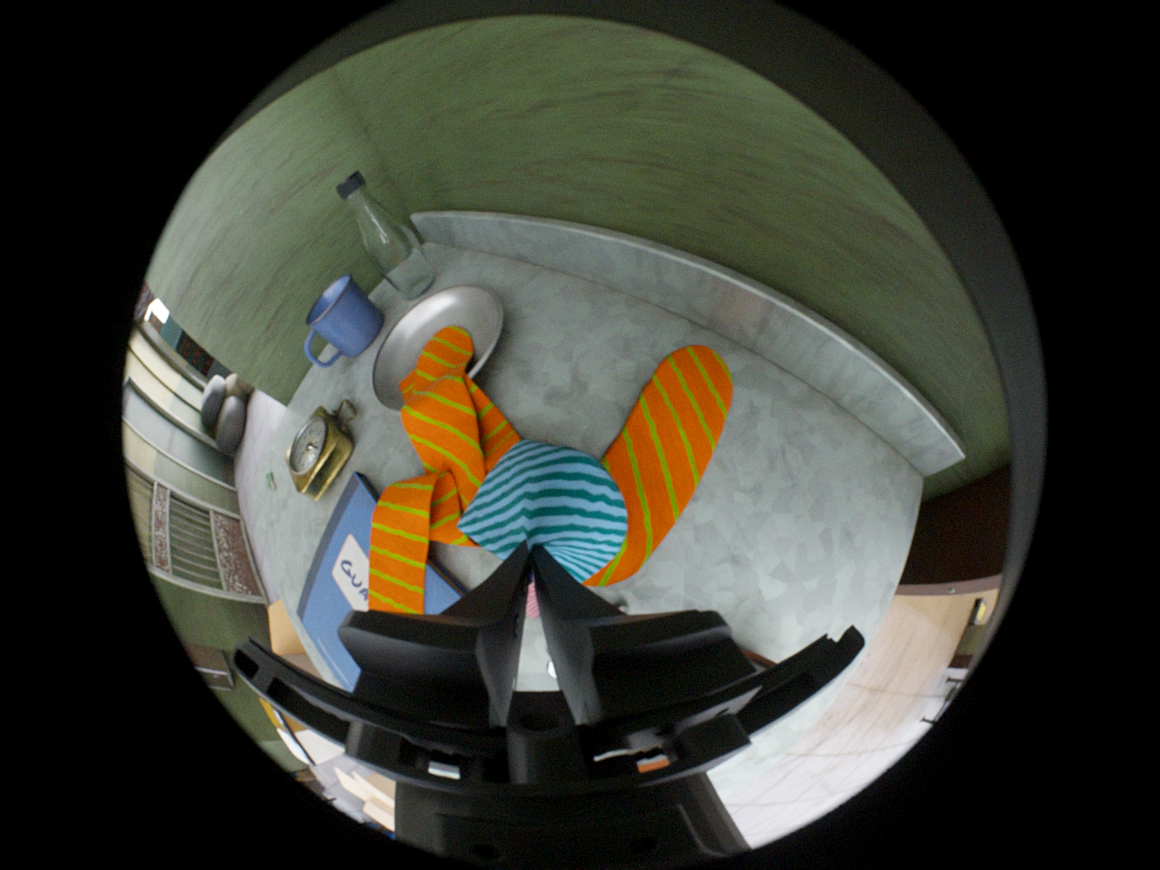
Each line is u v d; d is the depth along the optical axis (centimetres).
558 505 11.0
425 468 20.9
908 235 5.8
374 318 28.5
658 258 19.2
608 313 24.5
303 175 15.0
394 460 22.0
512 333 25.3
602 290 25.8
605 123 12.2
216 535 70.2
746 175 10.9
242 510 122.7
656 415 19.1
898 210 5.3
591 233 20.9
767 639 12.6
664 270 19.9
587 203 20.0
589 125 12.8
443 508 18.8
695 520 16.9
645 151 13.1
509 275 29.1
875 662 42.1
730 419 19.2
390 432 23.3
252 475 134.3
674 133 10.9
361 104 12.1
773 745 7.7
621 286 24.5
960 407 8.0
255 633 55.2
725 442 18.6
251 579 82.7
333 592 16.0
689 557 16.1
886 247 7.7
